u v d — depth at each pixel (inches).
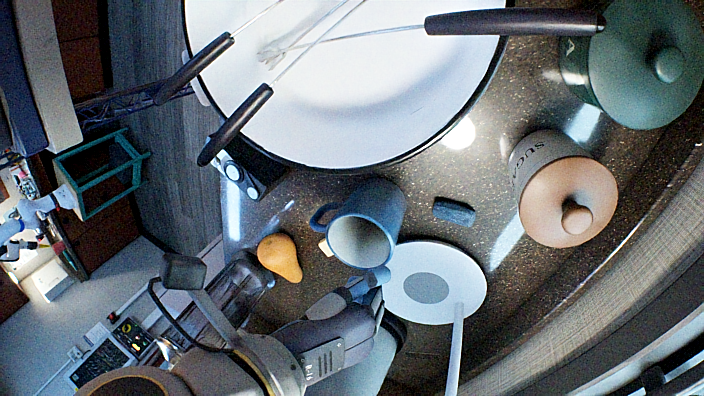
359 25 8.45
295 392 5.82
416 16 7.69
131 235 101.98
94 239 83.29
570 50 7.38
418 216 14.85
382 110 9.71
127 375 4.24
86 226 78.84
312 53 9.50
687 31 4.24
